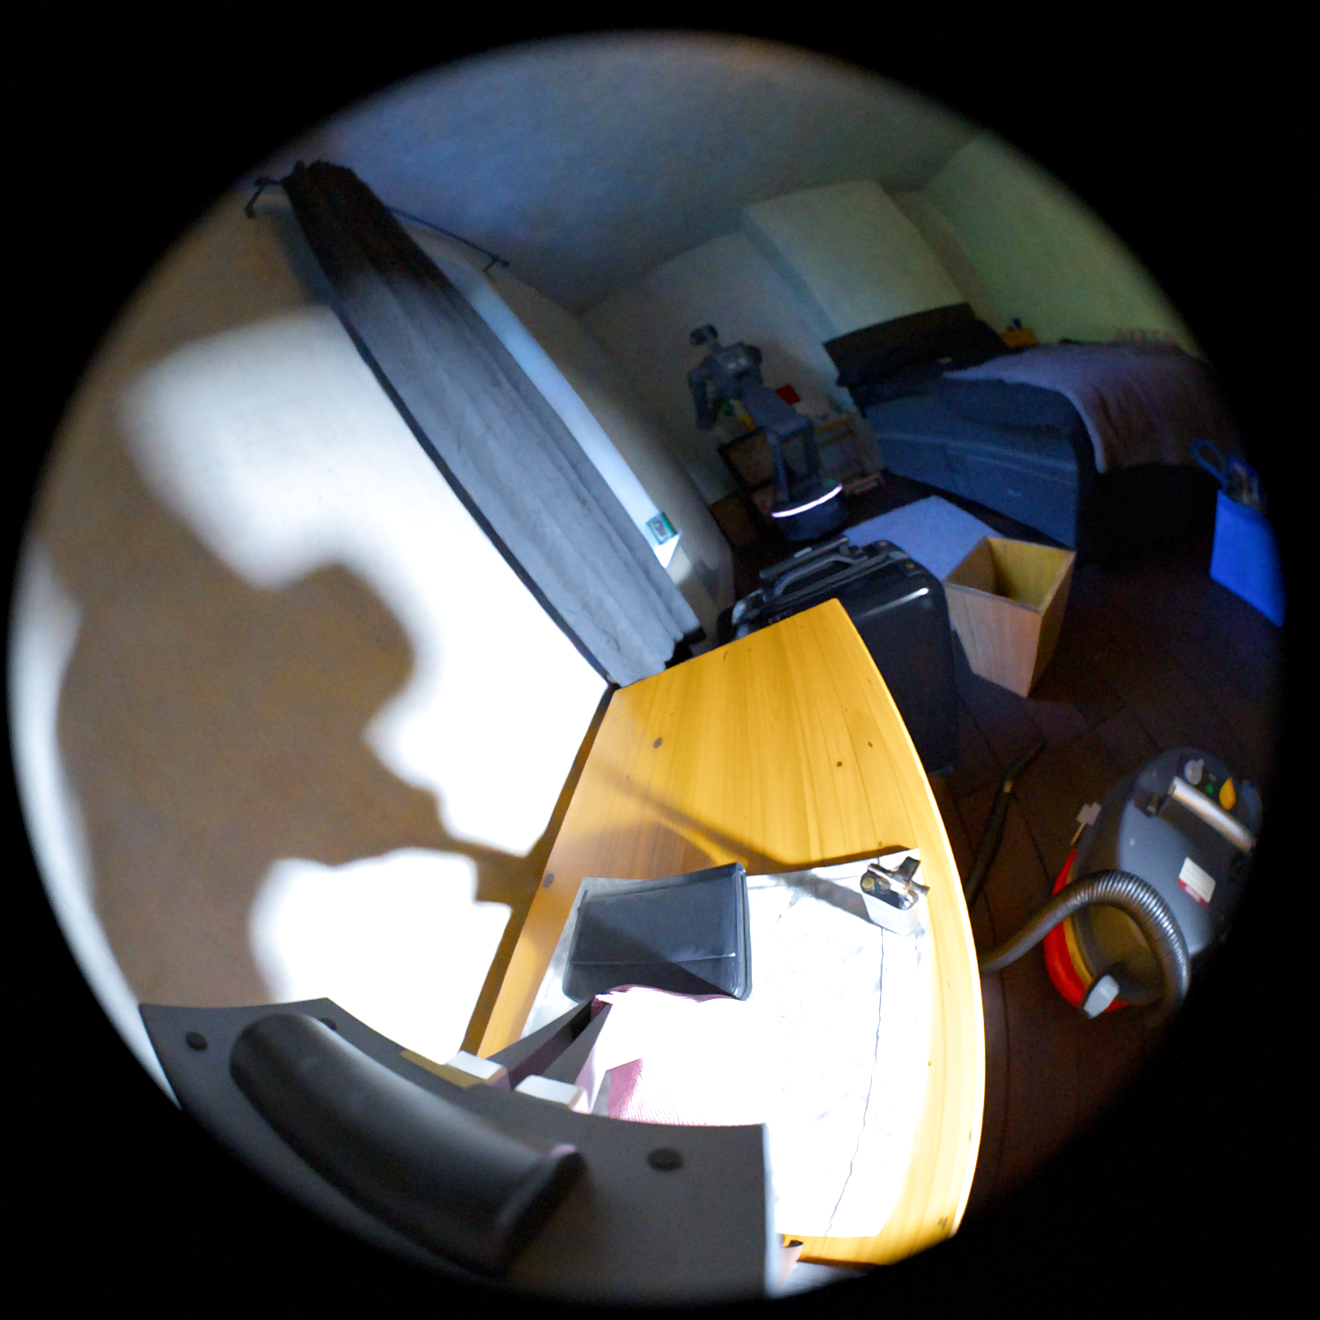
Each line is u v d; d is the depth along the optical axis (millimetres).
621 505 655
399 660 347
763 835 256
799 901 194
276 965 118
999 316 1151
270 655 218
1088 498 410
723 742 367
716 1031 136
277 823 180
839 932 162
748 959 169
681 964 174
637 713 511
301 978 130
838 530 2001
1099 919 121
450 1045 194
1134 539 379
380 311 273
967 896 405
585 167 543
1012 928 316
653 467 1762
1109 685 411
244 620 197
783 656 419
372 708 302
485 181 437
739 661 467
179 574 132
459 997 236
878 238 1023
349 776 257
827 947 159
